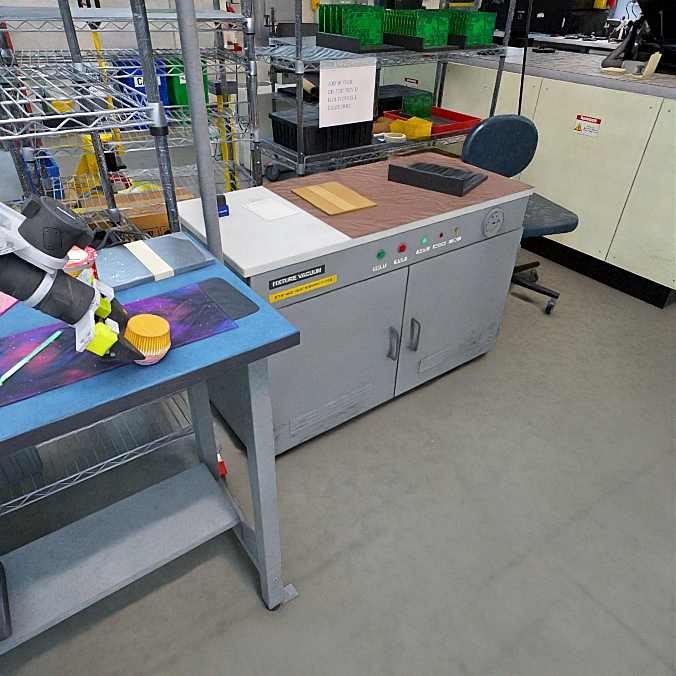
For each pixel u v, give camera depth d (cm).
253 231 140.5
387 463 170.5
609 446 179.6
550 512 156.6
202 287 90.6
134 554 114.9
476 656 122.9
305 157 217.5
